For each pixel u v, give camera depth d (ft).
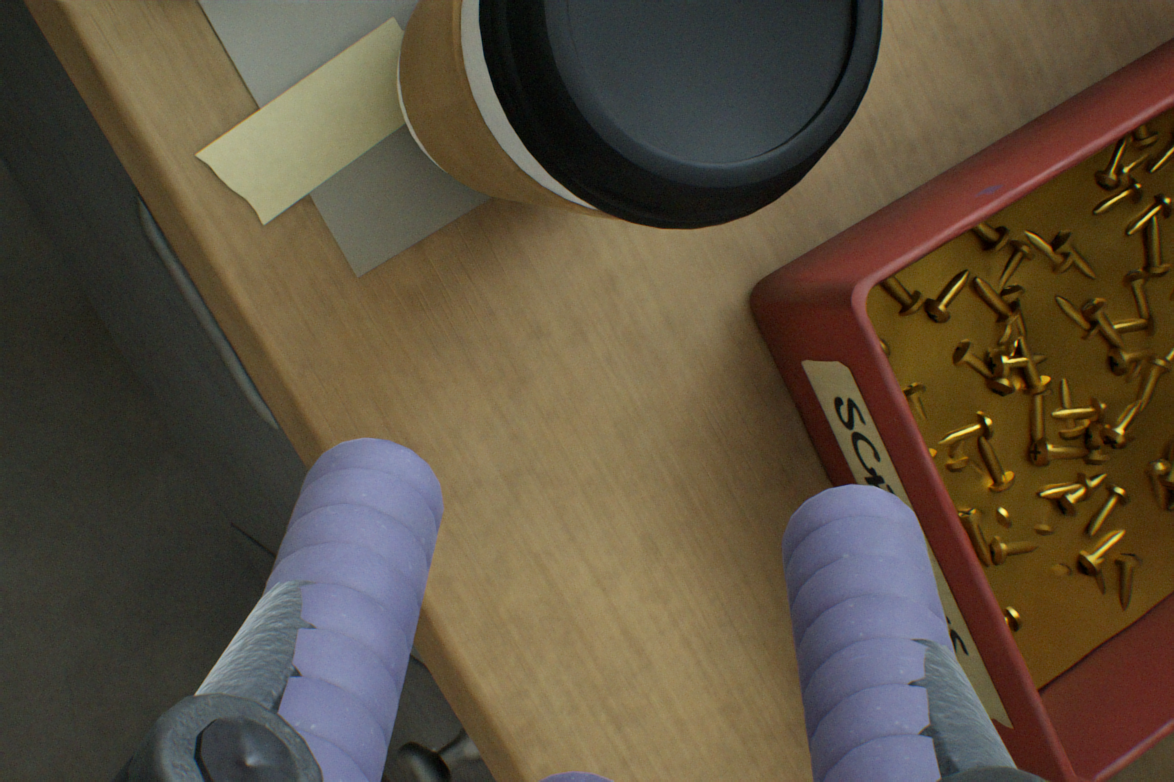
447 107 0.967
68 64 1.160
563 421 1.204
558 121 0.833
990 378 1.299
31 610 3.916
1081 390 1.337
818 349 1.178
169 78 1.093
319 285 1.135
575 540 1.212
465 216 1.170
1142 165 1.346
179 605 4.037
